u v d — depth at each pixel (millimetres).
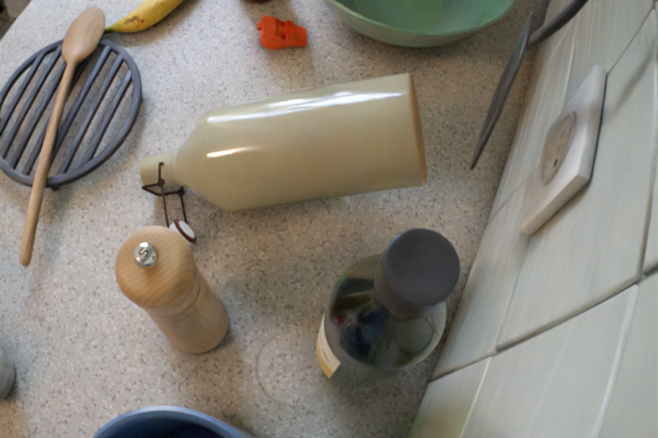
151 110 524
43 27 562
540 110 445
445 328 462
